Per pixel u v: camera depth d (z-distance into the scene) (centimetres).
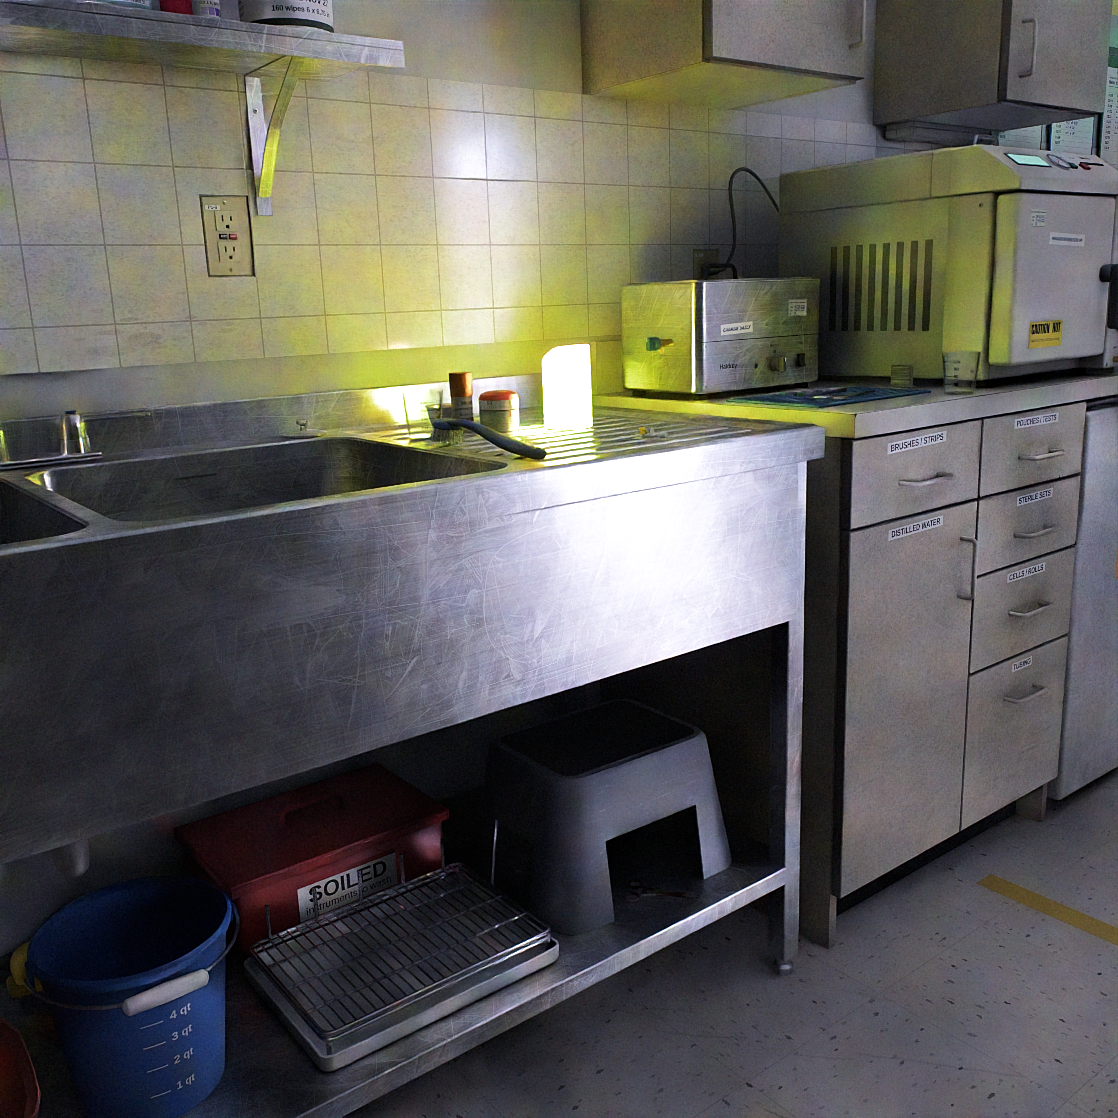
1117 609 223.3
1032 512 195.6
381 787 175.4
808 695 175.8
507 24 182.9
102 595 97.5
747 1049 158.8
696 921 158.8
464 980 144.3
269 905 151.3
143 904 133.4
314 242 167.8
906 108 236.8
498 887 167.7
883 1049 157.7
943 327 191.9
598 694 221.2
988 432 182.4
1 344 143.6
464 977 139.2
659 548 139.5
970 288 186.6
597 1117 146.8
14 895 156.7
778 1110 146.8
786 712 164.2
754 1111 146.8
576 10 190.9
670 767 163.0
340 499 110.0
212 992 122.6
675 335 186.3
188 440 159.8
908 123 240.4
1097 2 233.6
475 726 203.2
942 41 227.6
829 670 171.3
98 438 152.0
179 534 100.3
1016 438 188.2
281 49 135.9
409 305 179.7
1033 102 225.1
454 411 165.1
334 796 167.2
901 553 172.7
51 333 147.1
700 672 195.7
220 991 124.9
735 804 194.2
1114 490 213.9
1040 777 214.3
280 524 106.3
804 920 185.3
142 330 154.3
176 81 151.6
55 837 98.5
